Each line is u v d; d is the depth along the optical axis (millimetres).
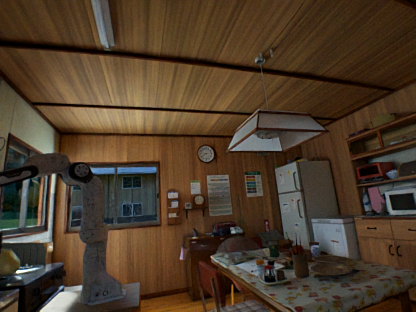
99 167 3155
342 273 1089
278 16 1432
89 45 1535
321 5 1363
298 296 962
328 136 3599
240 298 2662
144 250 3010
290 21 1480
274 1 1317
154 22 1401
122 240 2961
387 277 1025
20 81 1840
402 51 1863
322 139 3725
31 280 1119
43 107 2321
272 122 1429
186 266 3061
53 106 2271
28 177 956
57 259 2679
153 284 2934
